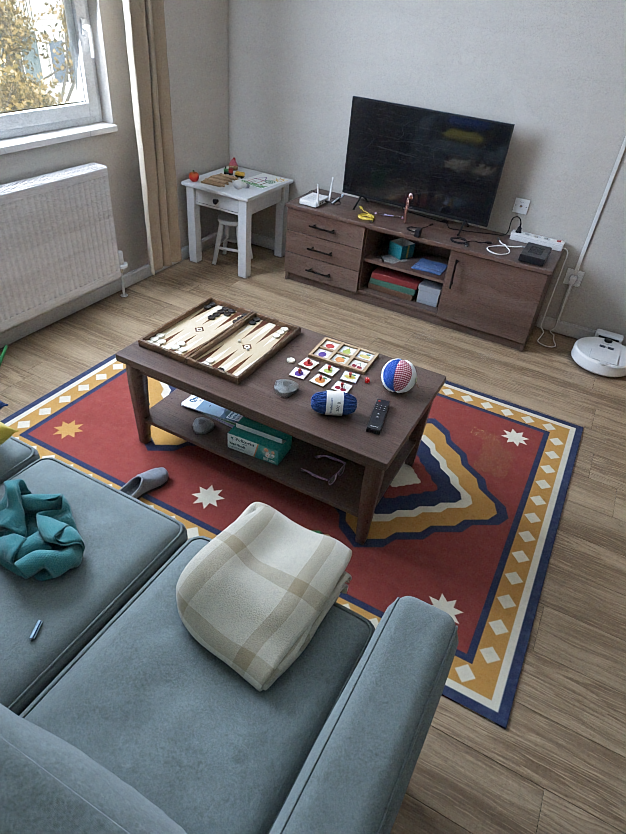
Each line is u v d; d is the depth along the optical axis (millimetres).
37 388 2630
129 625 1269
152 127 2991
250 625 1204
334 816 864
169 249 3418
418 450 2492
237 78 3657
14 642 1209
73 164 2882
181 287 3570
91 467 2244
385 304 3553
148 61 2813
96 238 3020
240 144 3884
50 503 1434
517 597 1924
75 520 1482
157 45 2860
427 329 3398
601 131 2891
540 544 2119
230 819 992
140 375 2171
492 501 2279
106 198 2992
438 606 1870
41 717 1110
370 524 2018
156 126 2996
